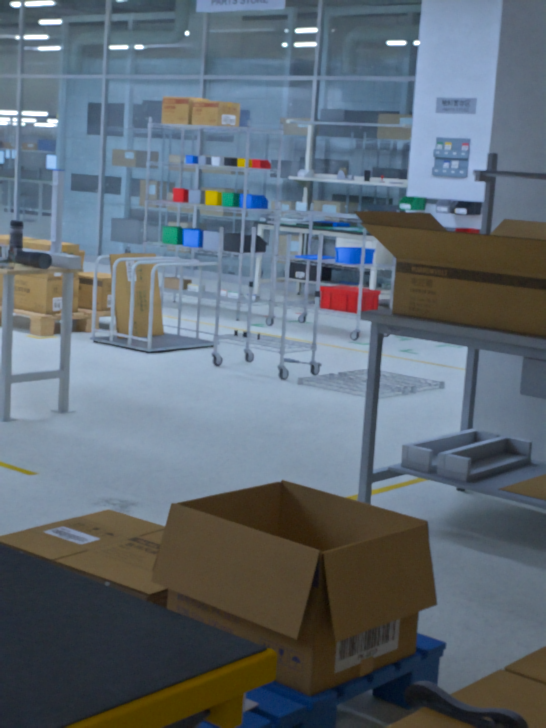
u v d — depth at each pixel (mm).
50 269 6216
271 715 2734
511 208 5410
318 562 2782
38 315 8998
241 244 10492
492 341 4388
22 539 3534
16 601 1481
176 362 8249
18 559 1632
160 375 7724
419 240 4389
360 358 8922
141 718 1235
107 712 1209
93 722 1190
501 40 5375
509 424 5504
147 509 4788
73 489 5005
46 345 8620
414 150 11461
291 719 2750
